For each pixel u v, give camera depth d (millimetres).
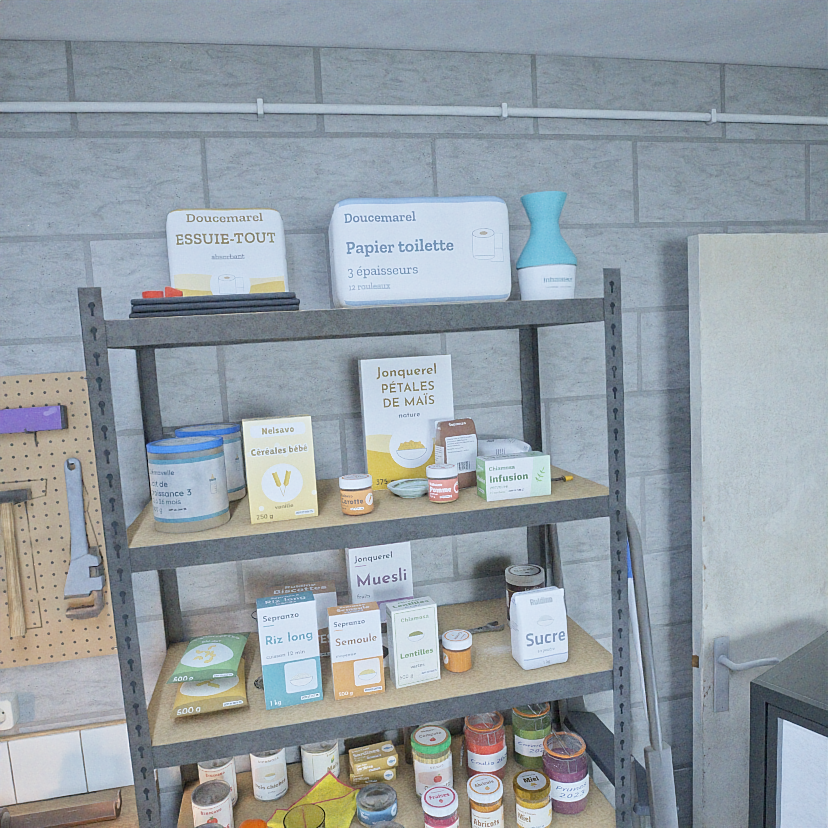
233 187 1425
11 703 1391
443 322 1117
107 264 1387
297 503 1168
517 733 1496
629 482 1692
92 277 1384
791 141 1705
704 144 1652
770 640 1612
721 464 1531
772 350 1538
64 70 1335
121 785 1467
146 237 1400
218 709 1136
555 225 1250
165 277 1414
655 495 1712
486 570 1631
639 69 1598
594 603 1703
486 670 1273
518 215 1566
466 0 1277
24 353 1368
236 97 1411
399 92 1482
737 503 1552
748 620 1590
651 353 1672
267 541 1088
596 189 1601
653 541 1723
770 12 1383
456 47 1482
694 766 1629
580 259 1609
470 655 1278
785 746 1273
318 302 1487
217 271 1284
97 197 1370
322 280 1484
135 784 1075
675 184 1645
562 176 1580
